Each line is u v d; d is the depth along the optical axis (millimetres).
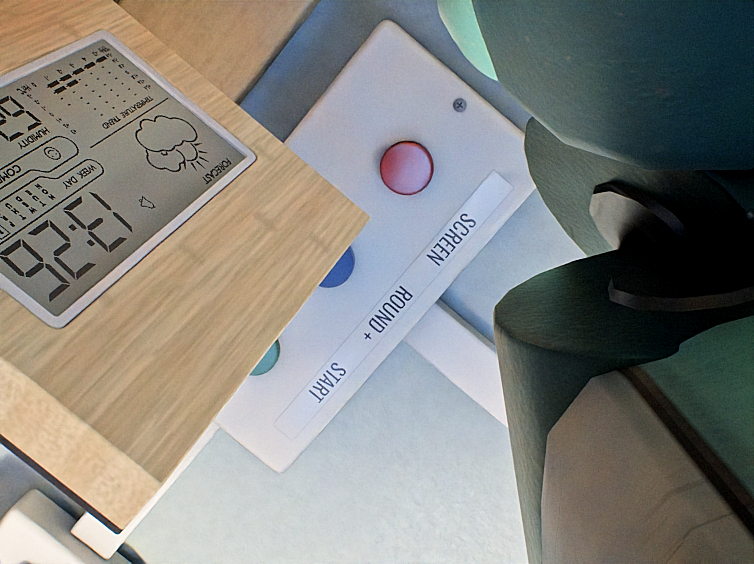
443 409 513
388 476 523
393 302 463
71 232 264
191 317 267
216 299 278
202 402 250
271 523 535
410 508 526
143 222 283
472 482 520
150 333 255
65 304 247
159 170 302
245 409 481
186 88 336
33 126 281
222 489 533
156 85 329
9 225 252
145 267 269
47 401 226
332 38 477
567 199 55
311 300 467
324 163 452
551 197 56
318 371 474
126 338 249
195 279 278
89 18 328
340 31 476
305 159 453
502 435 513
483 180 448
